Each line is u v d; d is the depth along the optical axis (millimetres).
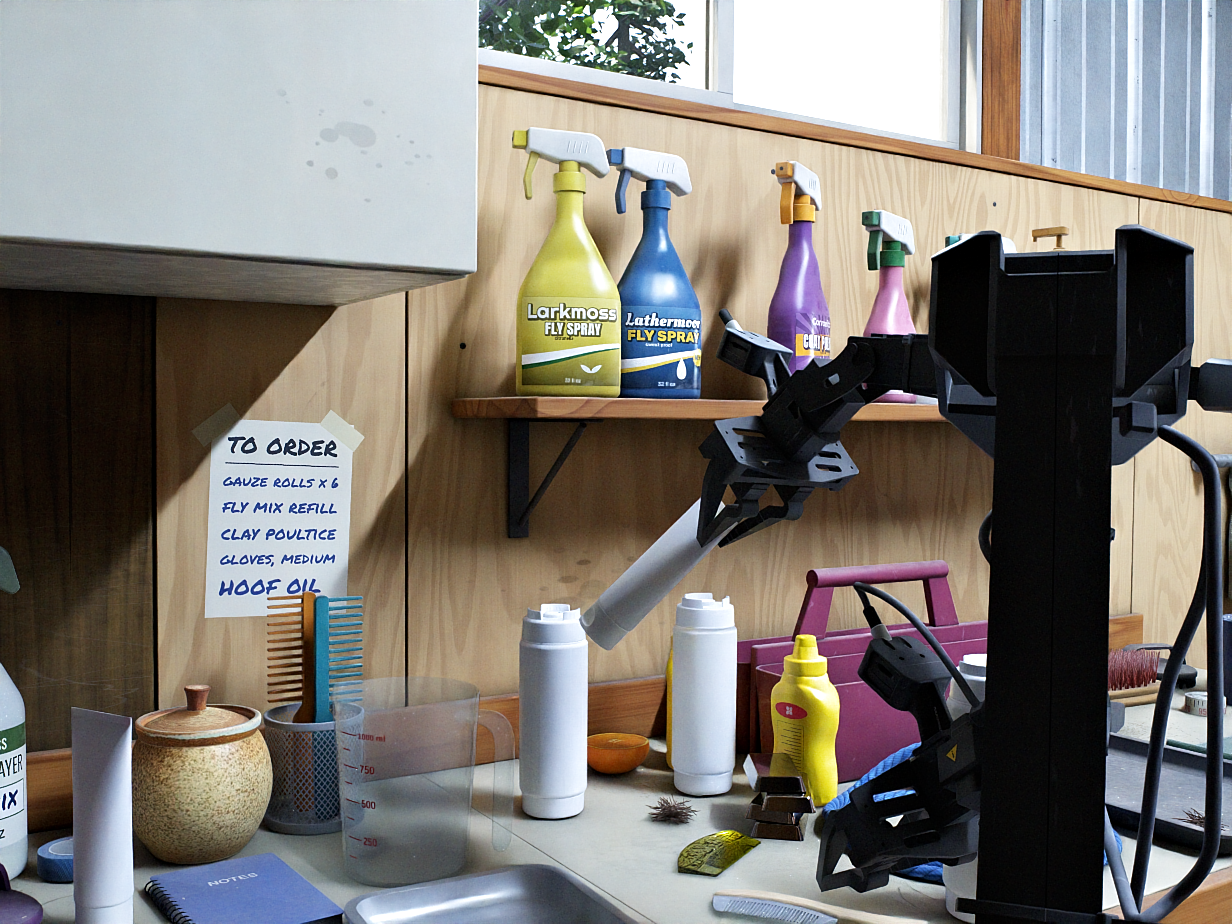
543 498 1344
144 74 808
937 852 748
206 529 1151
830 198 1552
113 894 840
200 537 1148
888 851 730
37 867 960
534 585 1341
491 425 1307
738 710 1333
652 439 1418
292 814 1116
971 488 1709
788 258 1384
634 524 1409
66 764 1074
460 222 934
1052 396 437
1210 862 415
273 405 1181
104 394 1097
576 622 1118
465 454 1292
